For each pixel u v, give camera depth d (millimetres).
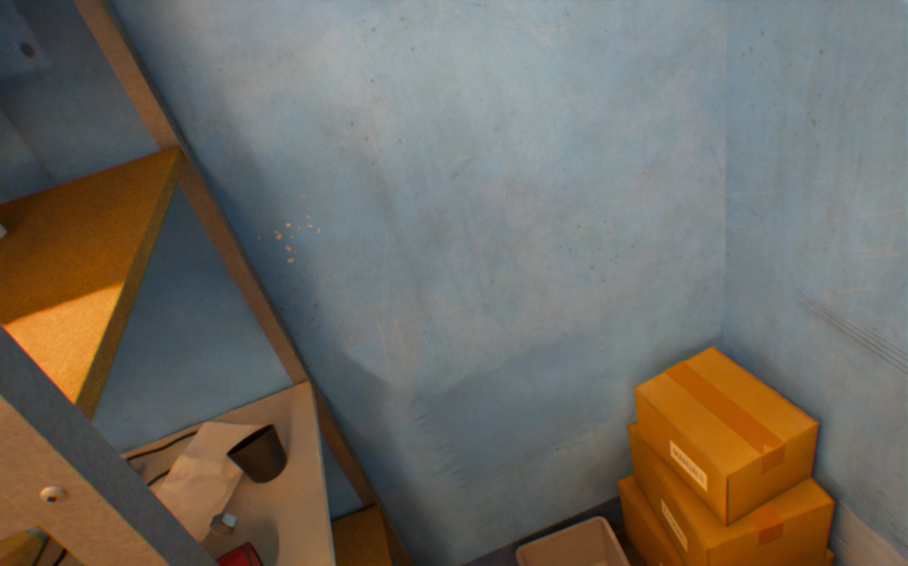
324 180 879
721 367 1174
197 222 855
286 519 800
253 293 928
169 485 907
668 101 980
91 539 334
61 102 734
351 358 1053
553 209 1020
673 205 1092
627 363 1268
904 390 870
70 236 584
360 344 1044
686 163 1053
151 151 791
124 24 713
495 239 1017
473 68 860
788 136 902
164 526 372
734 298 1216
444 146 907
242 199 858
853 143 794
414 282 1013
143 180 684
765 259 1069
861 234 838
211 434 972
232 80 777
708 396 1123
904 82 696
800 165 901
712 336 1305
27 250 582
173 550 371
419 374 1117
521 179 974
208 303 923
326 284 966
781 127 909
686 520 1105
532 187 987
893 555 1036
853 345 935
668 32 920
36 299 476
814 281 966
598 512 1516
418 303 1036
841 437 1049
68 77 723
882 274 829
